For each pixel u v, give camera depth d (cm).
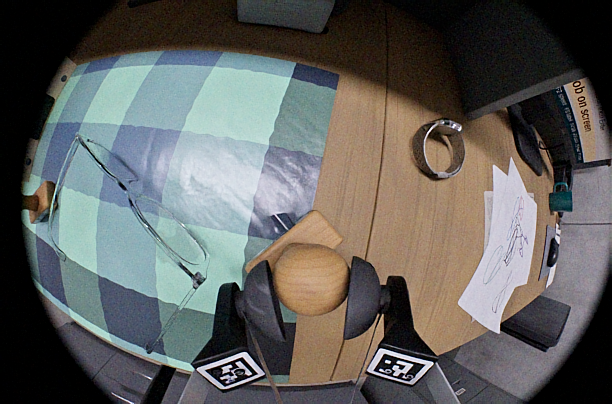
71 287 6.9
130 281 9.7
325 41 15.2
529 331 23.9
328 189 14.4
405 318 5.2
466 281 18.7
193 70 11.7
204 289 11.6
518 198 24.0
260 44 13.4
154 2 9.1
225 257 12.2
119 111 9.7
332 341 13.9
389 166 16.0
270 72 13.5
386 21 18.3
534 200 28.1
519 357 40.1
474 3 12.1
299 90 14.1
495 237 20.7
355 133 15.3
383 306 6.6
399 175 16.2
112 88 9.2
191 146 11.8
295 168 13.8
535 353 32.7
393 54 17.5
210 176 12.2
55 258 6.4
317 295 5.9
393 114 16.5
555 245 32.1
